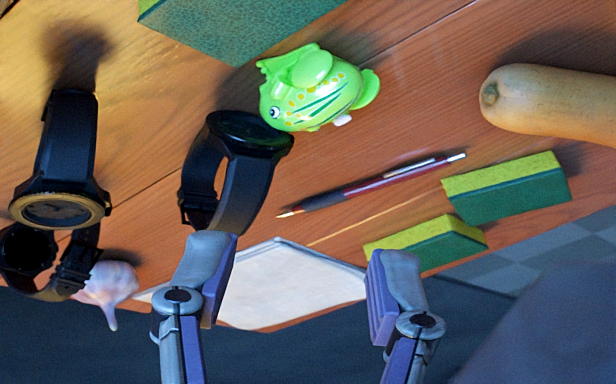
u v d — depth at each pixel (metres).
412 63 0.374
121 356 3.061
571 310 0.054
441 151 0.462
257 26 0.305
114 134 0.402
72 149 0.322
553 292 0.058
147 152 0.424
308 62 0.345
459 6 0.335
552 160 0.470
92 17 0.314
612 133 0.378
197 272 0.178
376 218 0.543
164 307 0.162
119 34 0.327
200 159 0.426
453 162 0.477
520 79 0.357
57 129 0.321
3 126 0.381
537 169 0.470
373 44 0.356
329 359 3.476
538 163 0.473
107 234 0.517
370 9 0.332
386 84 0.389
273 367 3.504
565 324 0.053
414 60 0.372
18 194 0.321
